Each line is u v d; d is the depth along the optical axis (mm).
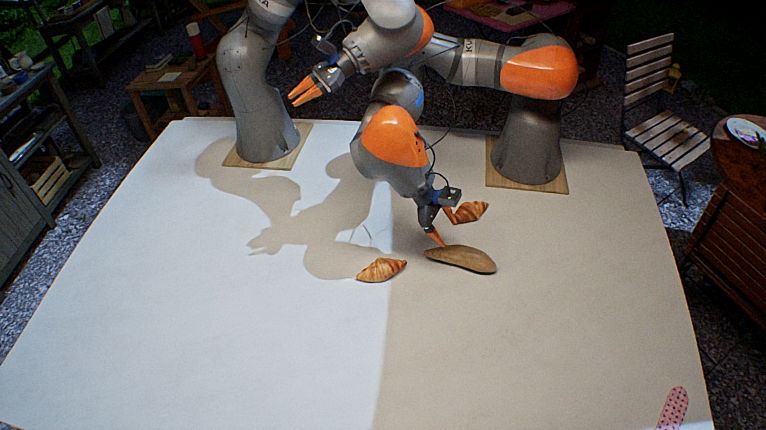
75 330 1000
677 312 977
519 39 3737
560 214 1228
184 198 1341
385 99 971
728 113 2876
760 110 2966
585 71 3161
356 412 866
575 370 901
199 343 983
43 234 2283
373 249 1167
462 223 1219
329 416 861
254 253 1172
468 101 2984
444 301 1047
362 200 1298
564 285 1060
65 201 2468
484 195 1293
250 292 1084
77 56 3488
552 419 830
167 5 4299
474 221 1222
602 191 1289
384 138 850
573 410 839
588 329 969
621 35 3831
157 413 856
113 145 2872
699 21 4421
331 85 854
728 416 1398
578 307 1013
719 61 3589
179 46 4064
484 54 1075
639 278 1058
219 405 876
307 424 849
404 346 969
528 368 915
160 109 3006
